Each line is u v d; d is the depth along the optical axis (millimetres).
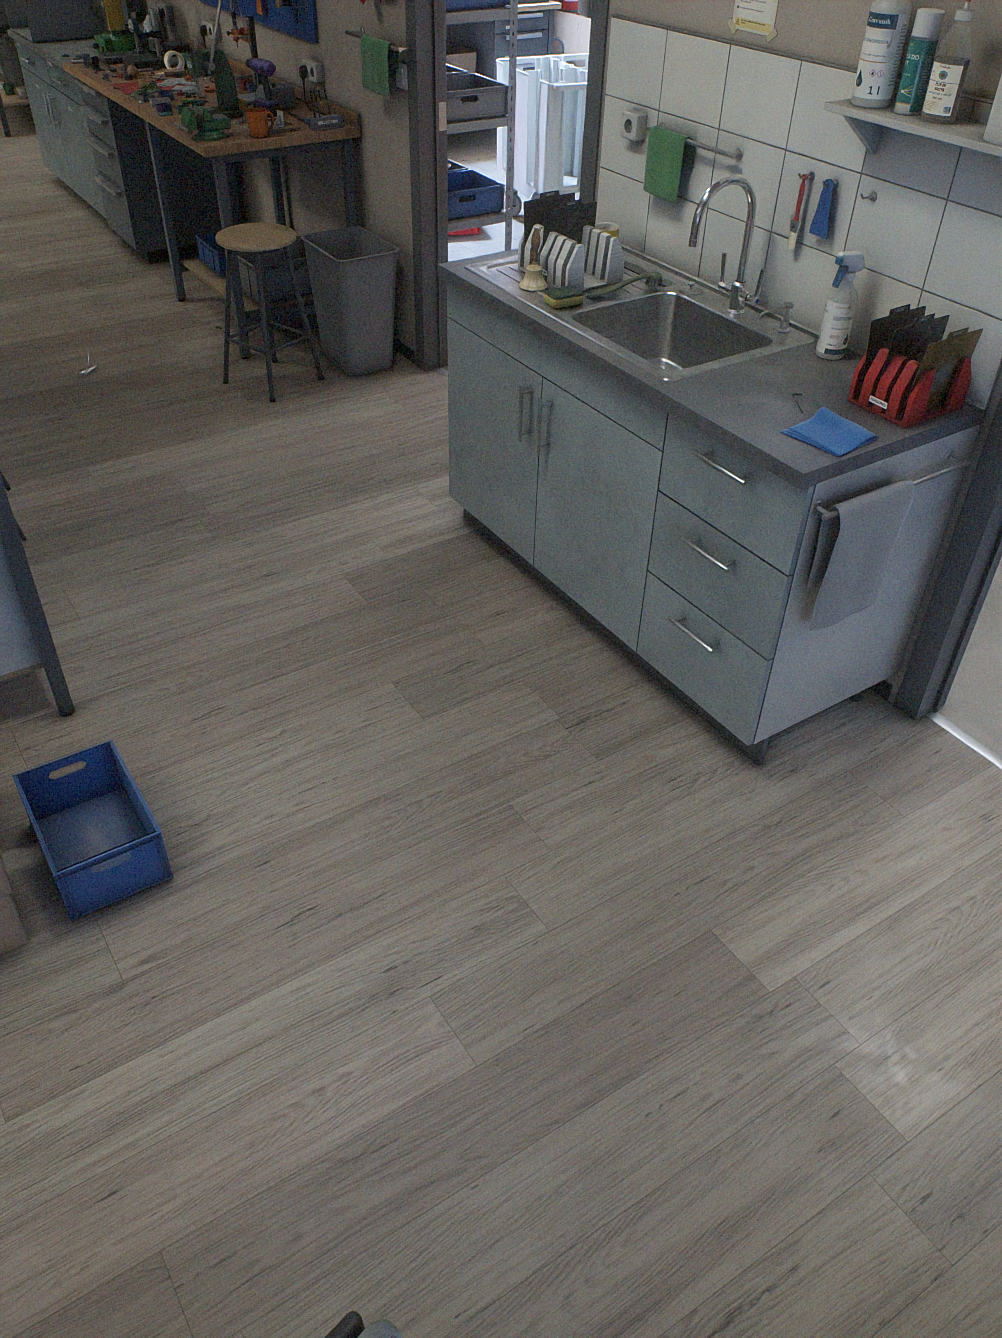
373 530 3678
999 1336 1762
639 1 2921
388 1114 2043
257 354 4828
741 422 2368
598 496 2901
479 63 7500
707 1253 1855
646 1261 1844
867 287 2597
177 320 5127
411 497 3857
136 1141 1994
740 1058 2146
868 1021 2217
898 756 2840
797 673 2641
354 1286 1805
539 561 3296
